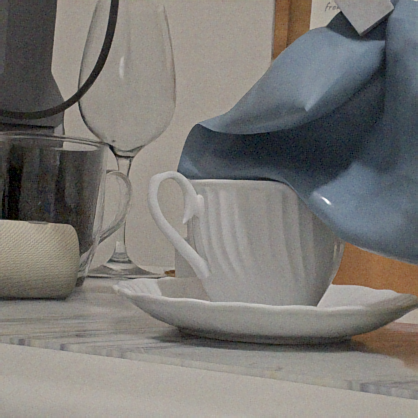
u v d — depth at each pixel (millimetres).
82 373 318
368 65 367
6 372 315
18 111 834
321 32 375
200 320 378
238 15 1012
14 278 515
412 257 354
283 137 417
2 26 800
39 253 520
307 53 365
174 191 1044
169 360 342
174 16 1052
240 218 395
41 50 815
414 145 351
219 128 401
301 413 269
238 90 1009
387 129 373
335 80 353
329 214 372
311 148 410
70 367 329
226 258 400
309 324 369
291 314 361
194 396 286
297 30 968
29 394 297
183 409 274
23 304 509
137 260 1064
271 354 361
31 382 304
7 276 513
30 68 819
